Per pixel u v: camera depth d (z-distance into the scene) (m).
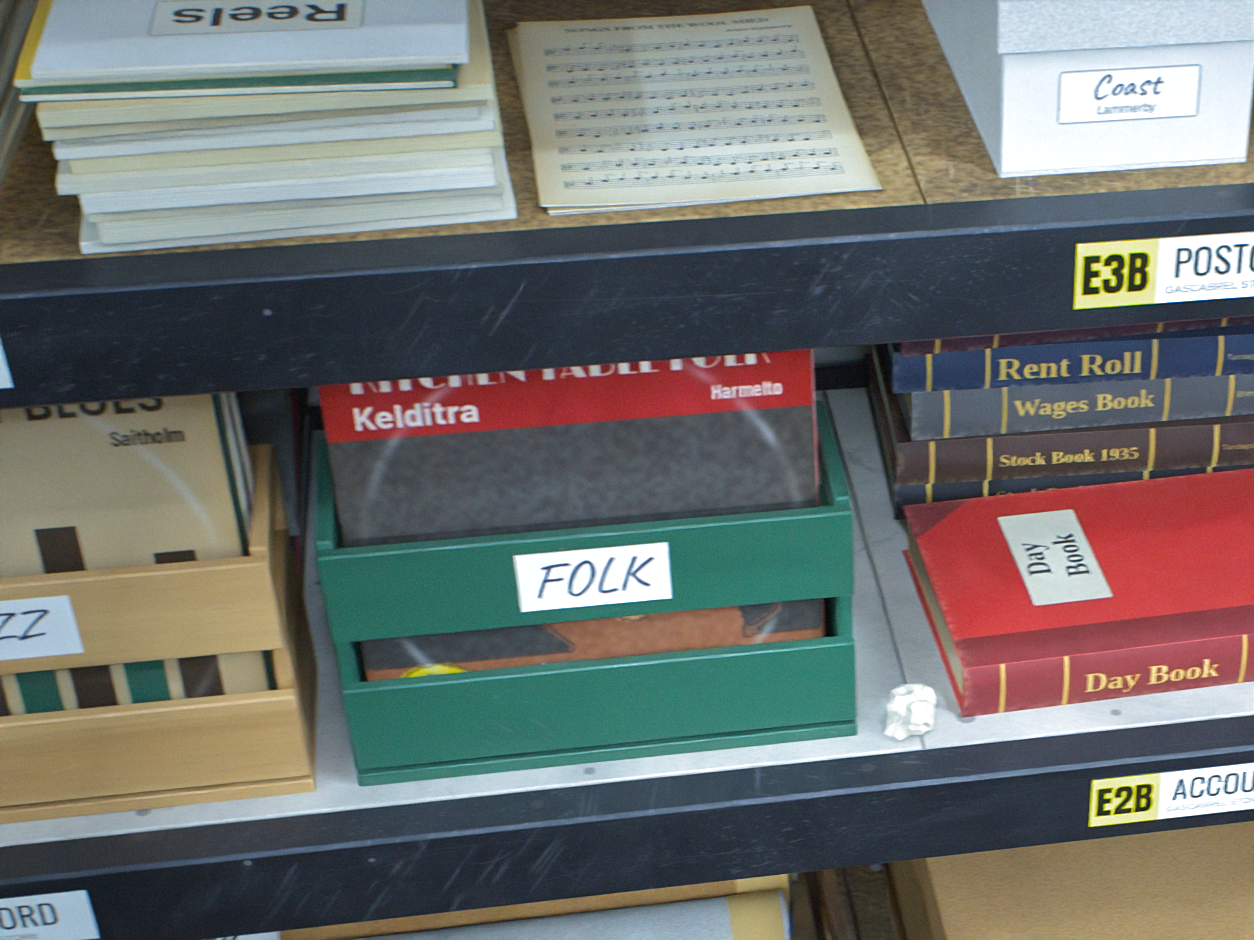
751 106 1.577
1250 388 1.975
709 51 1.641
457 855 1.693
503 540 1.612
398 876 1.694
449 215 1.447
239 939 2.144
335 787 1.714
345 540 1.624
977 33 1.541
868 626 1.881
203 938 1.694
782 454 1.655
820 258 1.458
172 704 1.643
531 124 1.546
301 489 1.948
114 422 1.545
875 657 1.851
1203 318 1.541
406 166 1.413
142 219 1.401
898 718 1.766
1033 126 1.504
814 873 2.301
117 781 1.669
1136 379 1.944
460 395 1.583
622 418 1.616
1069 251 1.490
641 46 1.644
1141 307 1.525
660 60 1.627
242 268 1.400
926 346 1.887
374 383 1.566
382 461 1.598
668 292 1.452
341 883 1.688
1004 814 1.773
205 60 1.369
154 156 1.385
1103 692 1.811
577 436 1.617
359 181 1.408
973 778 1.746
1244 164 1.548
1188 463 1.998
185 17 1.413
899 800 1.744
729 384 1.618
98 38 1.387
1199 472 2.012
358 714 1.674
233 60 1.370
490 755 1.720
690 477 1.651
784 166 1.511
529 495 1.634
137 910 1.666
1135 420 1.976
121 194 1.383
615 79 1.602
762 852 1.749
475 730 1.703
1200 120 1.524
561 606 1.651
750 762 1.750
